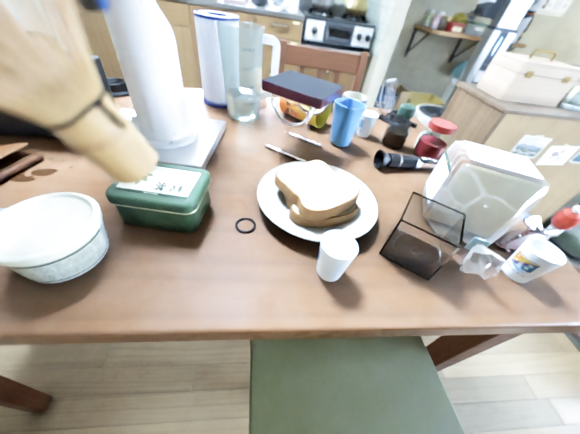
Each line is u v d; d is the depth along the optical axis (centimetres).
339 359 50.8
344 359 51.0
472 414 83.1
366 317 29.8
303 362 49.6
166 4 175.1
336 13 226.2
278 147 57.0
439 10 230.8
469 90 114.7
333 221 38.3
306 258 35.1
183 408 75.1
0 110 43.7
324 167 44.0
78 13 175.6
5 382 58.4
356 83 109.6
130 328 25.8
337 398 46.0
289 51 103.5
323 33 195.2
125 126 12.1
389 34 184.5
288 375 47.7
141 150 13.4
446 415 46.2
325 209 35.9
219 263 32.7
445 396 48.4
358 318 29.6
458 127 120.8
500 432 80.5
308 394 45.9
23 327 24.6
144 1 33.9
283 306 29.5
